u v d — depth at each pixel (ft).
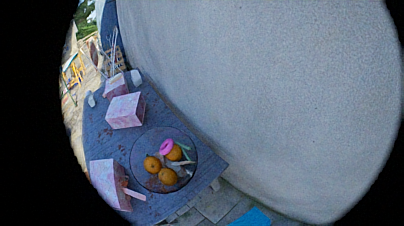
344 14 0.312
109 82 2.112
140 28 2.048
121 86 2.184
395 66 0.194
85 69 8.021
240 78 0.850
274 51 0.609
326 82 0.489
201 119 1.663
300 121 0.676
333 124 0.529
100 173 0.675
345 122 0.473
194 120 1.894
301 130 0.696
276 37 0.568
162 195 0.982
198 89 1.315
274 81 0.688
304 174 0.837
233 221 2.075
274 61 0.635
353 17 0.289
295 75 0.589
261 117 0.884
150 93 2.468
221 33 0.778
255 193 2.038
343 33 0.351
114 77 2.214
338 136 0.524
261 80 0.745
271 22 0.546
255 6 0.554
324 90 0.510
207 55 0.968
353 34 0.320
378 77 0.287
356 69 0.363
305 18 0.435
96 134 1.345
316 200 0.875
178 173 1.176
